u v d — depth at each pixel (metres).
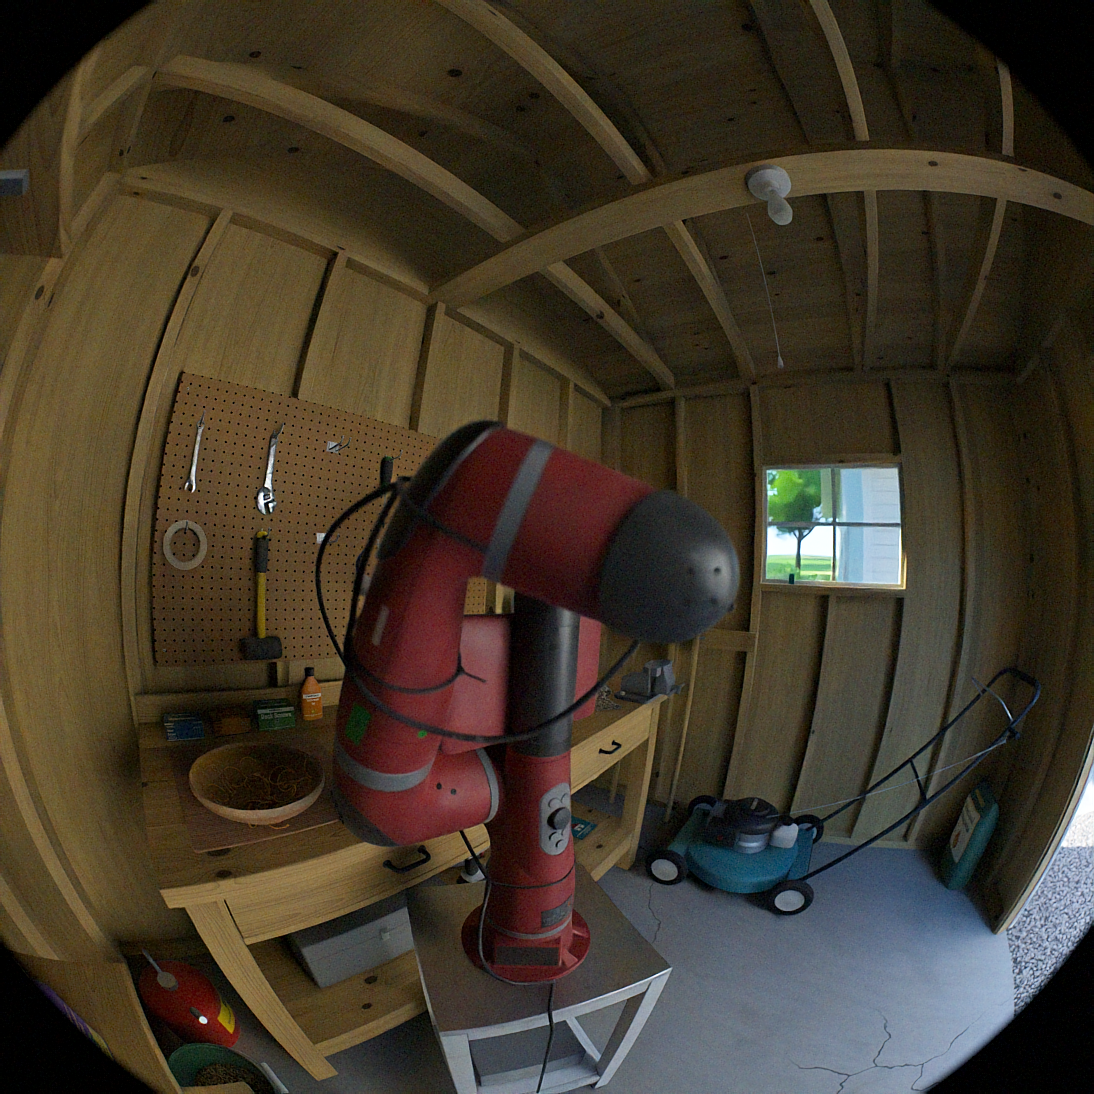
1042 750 0.544
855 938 0.674
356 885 0.496
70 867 0.286
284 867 0.373
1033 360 0.687
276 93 0.374
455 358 1.471
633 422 2.275
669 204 0.783
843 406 1.554
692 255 1.015
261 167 0.720
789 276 1.299
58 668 0.461
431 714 0.316
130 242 0.486
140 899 0.446
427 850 0.623
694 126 0.886
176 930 0.493
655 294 1.666
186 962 0.419
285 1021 0.277
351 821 0.356
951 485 1.210
